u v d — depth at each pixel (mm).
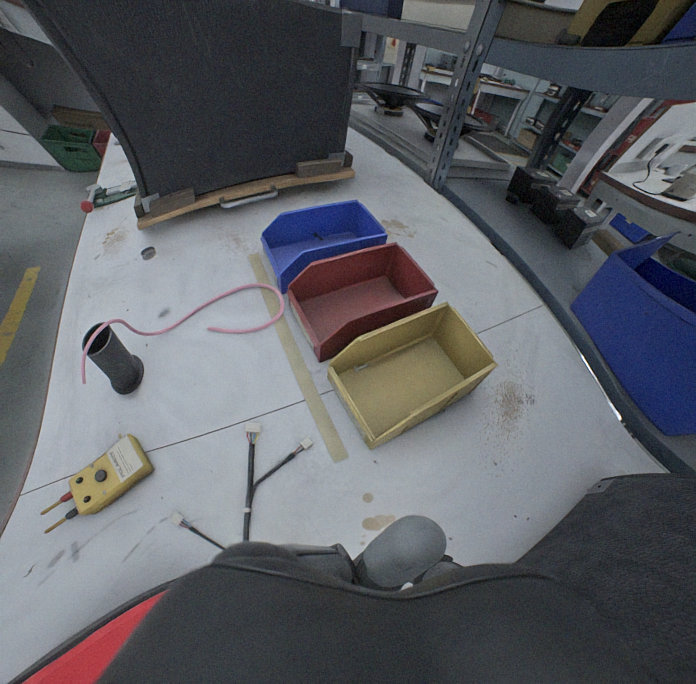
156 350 389
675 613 161
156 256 489
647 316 359
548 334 492
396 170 746
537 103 3395
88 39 279
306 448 342
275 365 402
